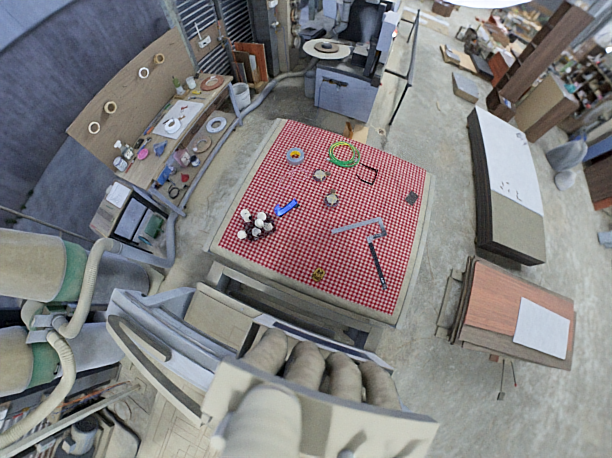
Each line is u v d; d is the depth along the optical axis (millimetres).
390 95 3217
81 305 982
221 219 1559
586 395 1541
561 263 2292
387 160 1712
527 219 2101
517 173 2314
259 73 2944
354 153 1707
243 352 901
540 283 2204
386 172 1675
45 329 858
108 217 1618
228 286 1744
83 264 1153
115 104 1372
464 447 1543
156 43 1464
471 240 2430
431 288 2249
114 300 890
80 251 1175
